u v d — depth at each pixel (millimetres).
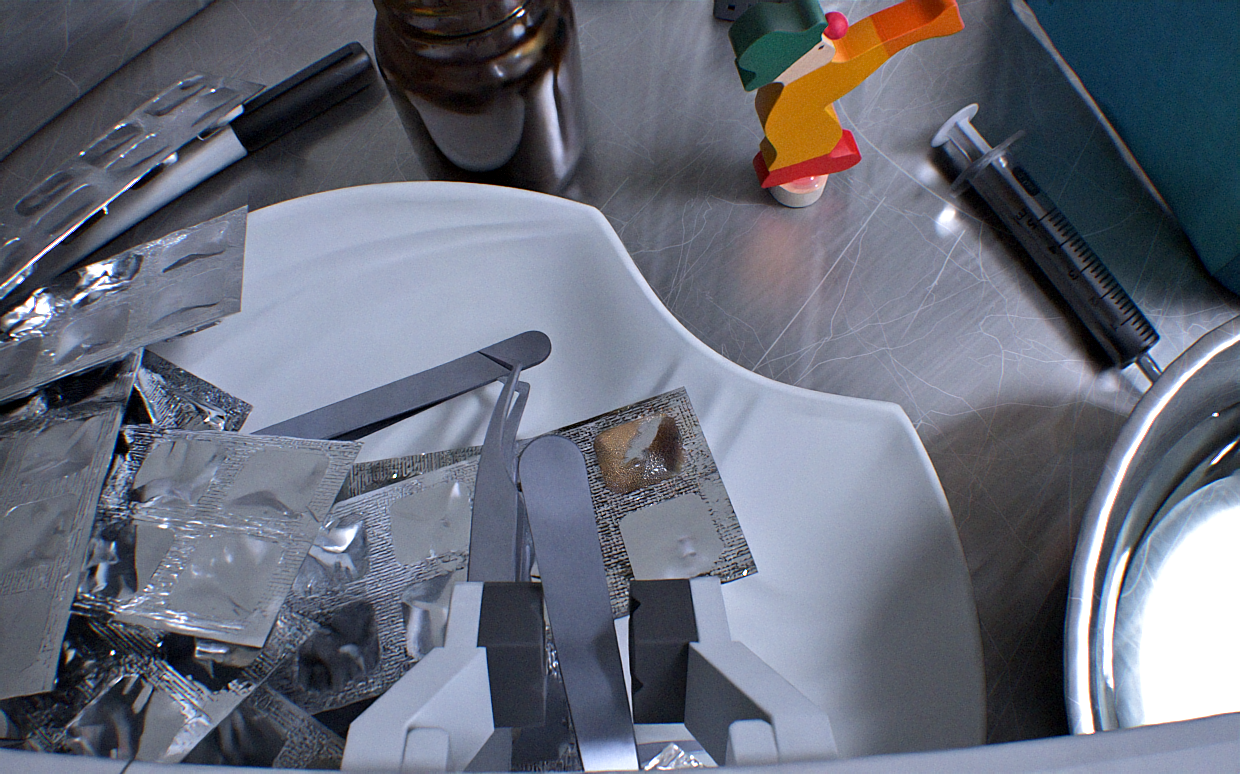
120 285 222
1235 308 254
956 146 261
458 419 244
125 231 272
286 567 169
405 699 132
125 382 202
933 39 281
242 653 164
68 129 284
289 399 247
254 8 293
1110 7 244
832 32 199
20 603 157
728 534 196
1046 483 242
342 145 277
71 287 226
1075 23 262
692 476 207
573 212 237
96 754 148
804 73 209
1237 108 216
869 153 271
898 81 277
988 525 240
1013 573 236
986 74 277
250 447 194
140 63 290
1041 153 269
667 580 157
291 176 275
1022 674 229
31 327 216
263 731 172
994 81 277
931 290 258
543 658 159
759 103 227
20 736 183
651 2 288
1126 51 247
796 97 218
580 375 241
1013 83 276
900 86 277
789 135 234
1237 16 202
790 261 262
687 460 210
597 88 279
